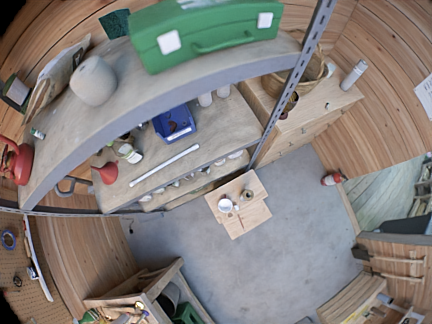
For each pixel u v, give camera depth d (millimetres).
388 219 1392
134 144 633
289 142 973
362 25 438
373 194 1492
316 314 1100
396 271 678
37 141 186
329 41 698
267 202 1491
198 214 1457
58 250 498
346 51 685
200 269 1308
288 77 351
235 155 1002
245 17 173
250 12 166
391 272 748
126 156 518
